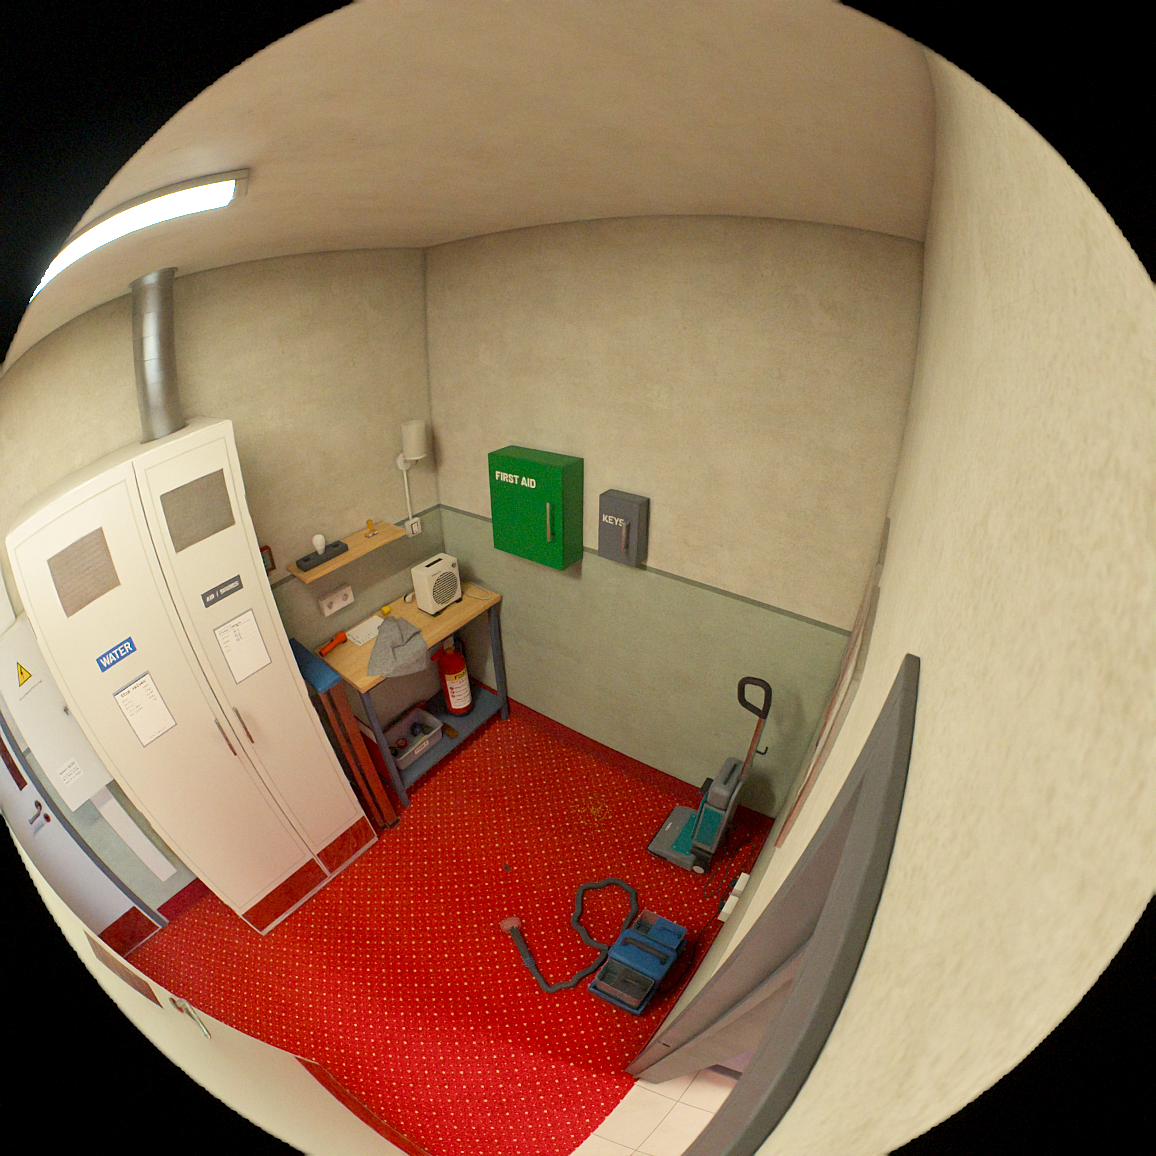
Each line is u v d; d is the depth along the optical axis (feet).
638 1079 4.109
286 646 5.029
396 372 6.799
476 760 8.939
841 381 4.356
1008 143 0.236
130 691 3.329
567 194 3.637
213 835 4.384
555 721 9.327
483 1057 4.305
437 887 6.618
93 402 3.070
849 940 0.392
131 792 3.340
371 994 4.869
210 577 4.001
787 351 4.521
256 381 4.959
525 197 3.698
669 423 5.622
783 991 1.293
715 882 6.838
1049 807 0.185
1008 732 0.297
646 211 4.306
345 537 6.992
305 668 5.961
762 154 2.141
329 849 6.203
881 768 0.647
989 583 0.480
